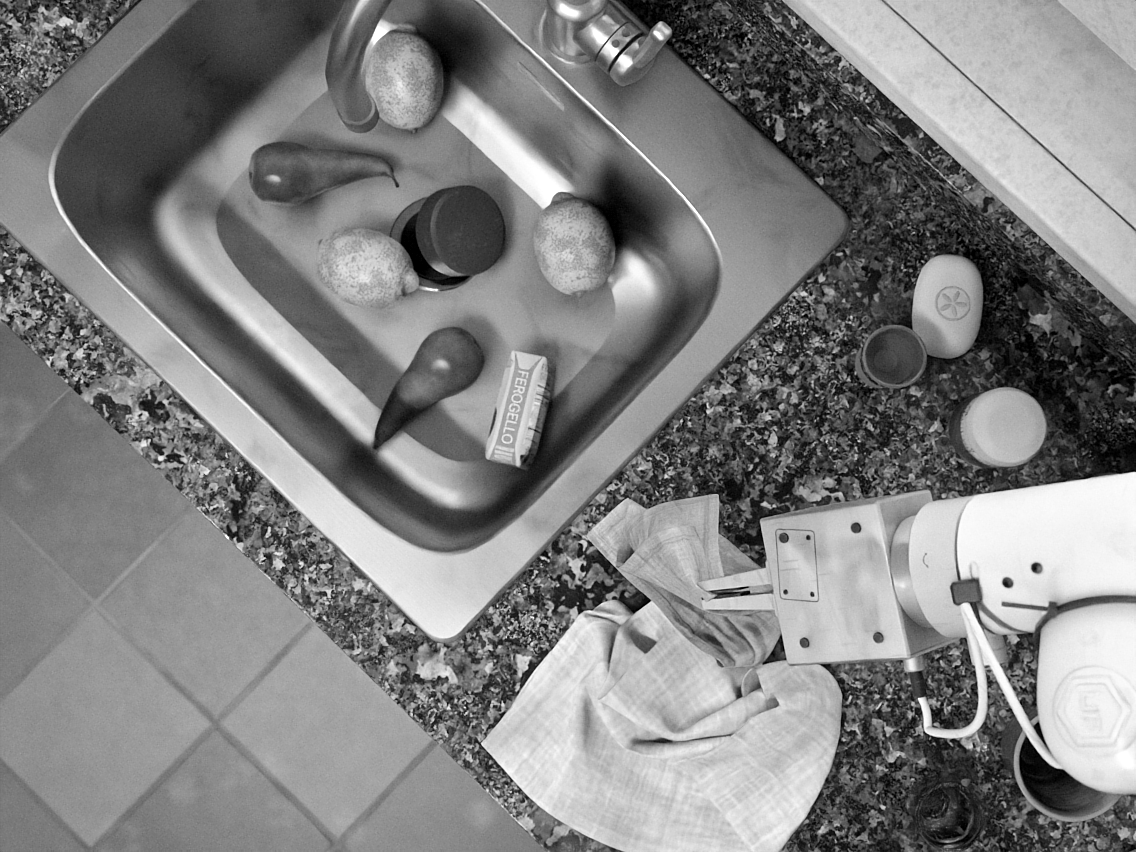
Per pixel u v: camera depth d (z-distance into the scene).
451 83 1.288
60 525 1.974
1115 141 0.931
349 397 1.270
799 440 1.085
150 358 1.085
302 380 1.264
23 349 1.994
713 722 1.028
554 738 1.064
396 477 1.252
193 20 1.124
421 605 1.070
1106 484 0.652
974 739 1.067
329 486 1.077
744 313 1.089
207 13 1.133
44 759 1.949
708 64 1.109
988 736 1.067
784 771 1.059
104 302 1.088
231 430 1.081
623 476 1.082
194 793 1.945
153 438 1.084
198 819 1.942
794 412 1.087
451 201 1.223
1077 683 0.619
